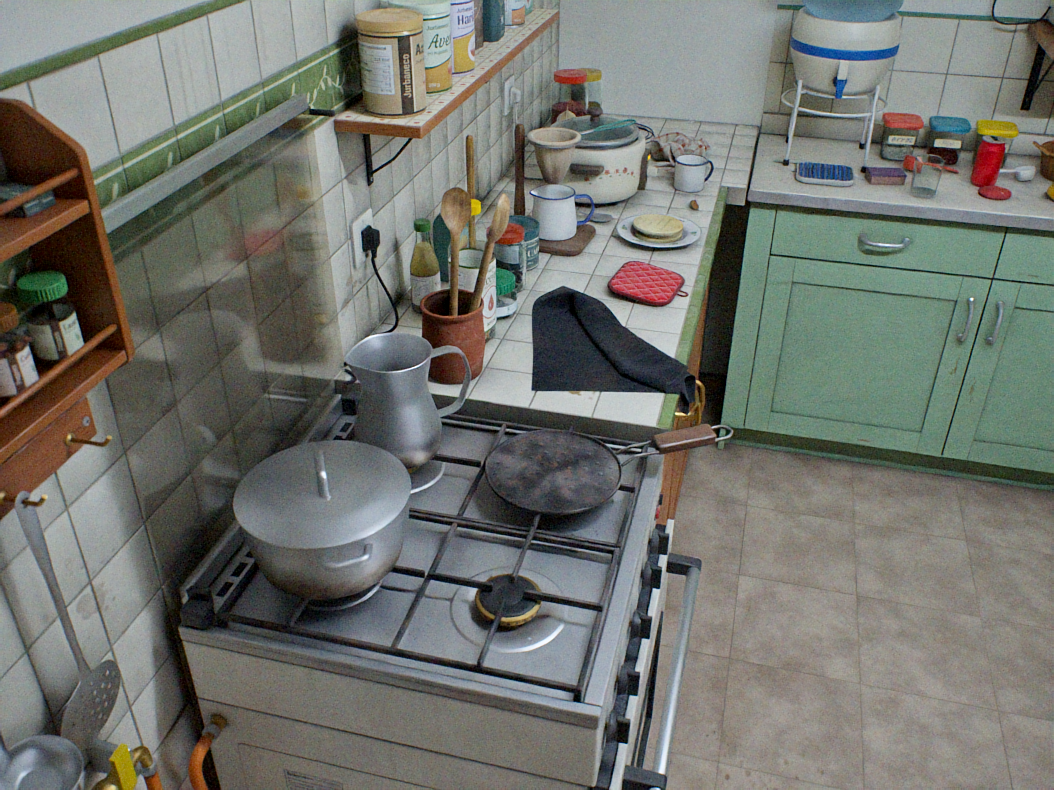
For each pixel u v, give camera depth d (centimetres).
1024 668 232.7
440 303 170.1
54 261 94.5
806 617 246.3
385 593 130.8
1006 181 263.9
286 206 144.3
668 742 131.1
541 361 175.6
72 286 95.6
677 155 260.8
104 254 92.7
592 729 114.6
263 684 126.1
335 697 123.7
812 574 259.7
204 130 120.8
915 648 237.8
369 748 127.5
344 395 165.0
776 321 278.6
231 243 130.8
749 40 286.6
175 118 114.7
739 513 281.2
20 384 88.4
